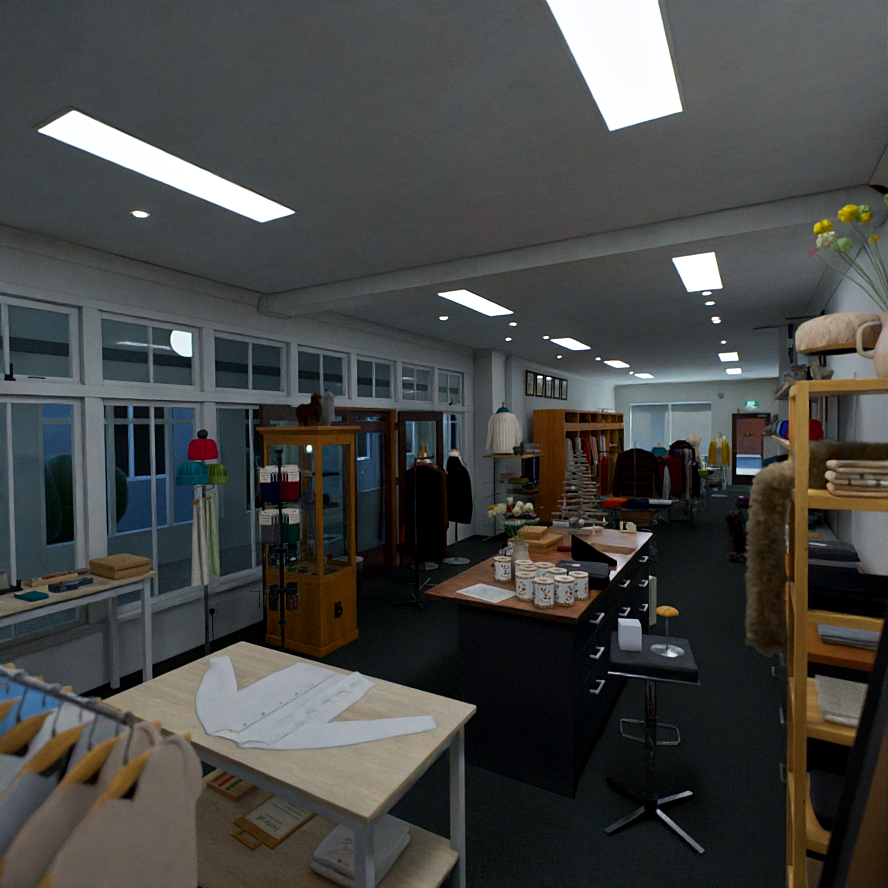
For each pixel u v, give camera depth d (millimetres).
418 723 1944
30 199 2923
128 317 4066
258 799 2343
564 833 2420
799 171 2693
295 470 3771
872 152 2511
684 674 2301
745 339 8117
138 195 2887
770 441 8553
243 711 2037
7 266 3372
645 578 4412
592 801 2623
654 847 2334
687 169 2659
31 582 3312
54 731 985
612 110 2142
